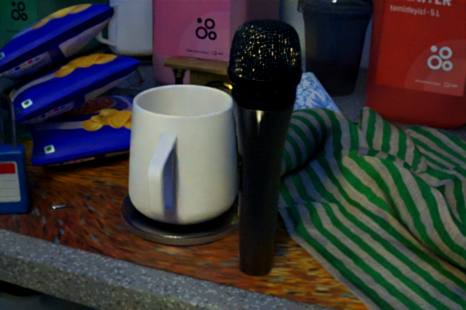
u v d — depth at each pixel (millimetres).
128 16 927
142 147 495
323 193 584
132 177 515
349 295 453
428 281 467
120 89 845
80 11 577
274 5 906
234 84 414
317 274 476
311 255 497
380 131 671
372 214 541
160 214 469
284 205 569
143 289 454
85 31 580
